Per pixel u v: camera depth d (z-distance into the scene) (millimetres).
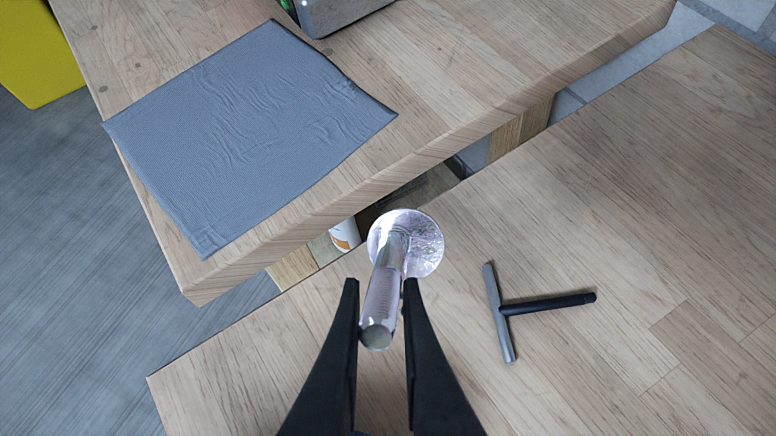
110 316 1421
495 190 442
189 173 487
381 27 572
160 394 379
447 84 515
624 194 427
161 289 1449
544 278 395
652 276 387
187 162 495
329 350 129
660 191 425
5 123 1883
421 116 496
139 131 523
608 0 555
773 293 371
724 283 379
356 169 470
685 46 508
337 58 552
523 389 354
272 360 384
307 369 377
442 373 122
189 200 470
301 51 562
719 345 356
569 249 406
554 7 559
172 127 522
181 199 471
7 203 1679
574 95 784
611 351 361
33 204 1665
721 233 400
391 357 375
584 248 405
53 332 1414
